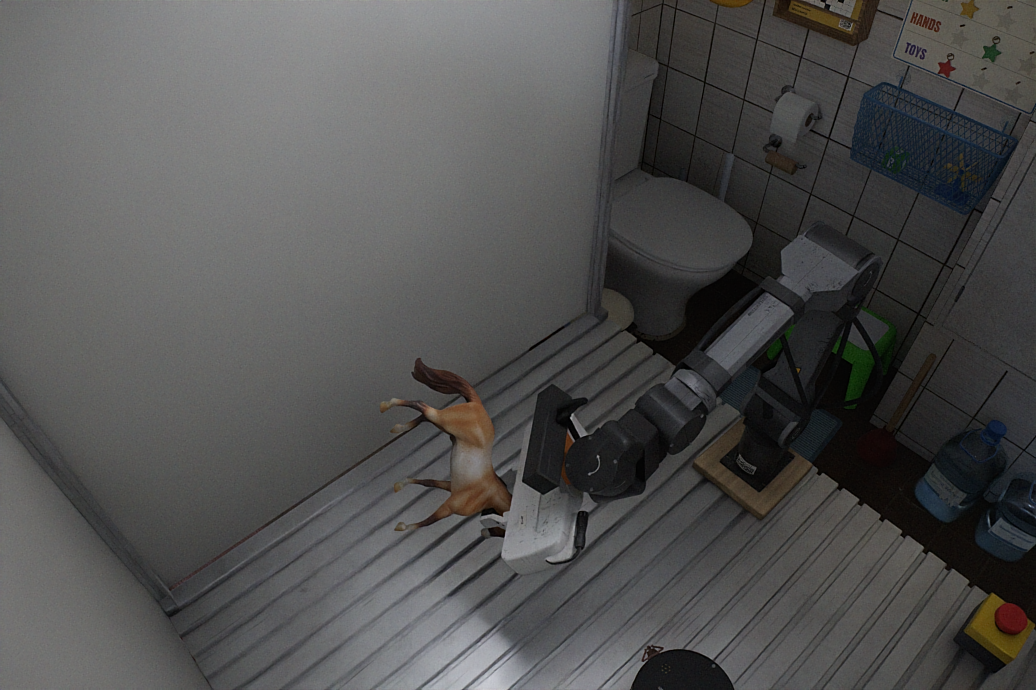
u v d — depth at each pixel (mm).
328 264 879
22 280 629
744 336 776
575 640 962
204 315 795
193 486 932
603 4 936
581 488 729
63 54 548
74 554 607
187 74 629
